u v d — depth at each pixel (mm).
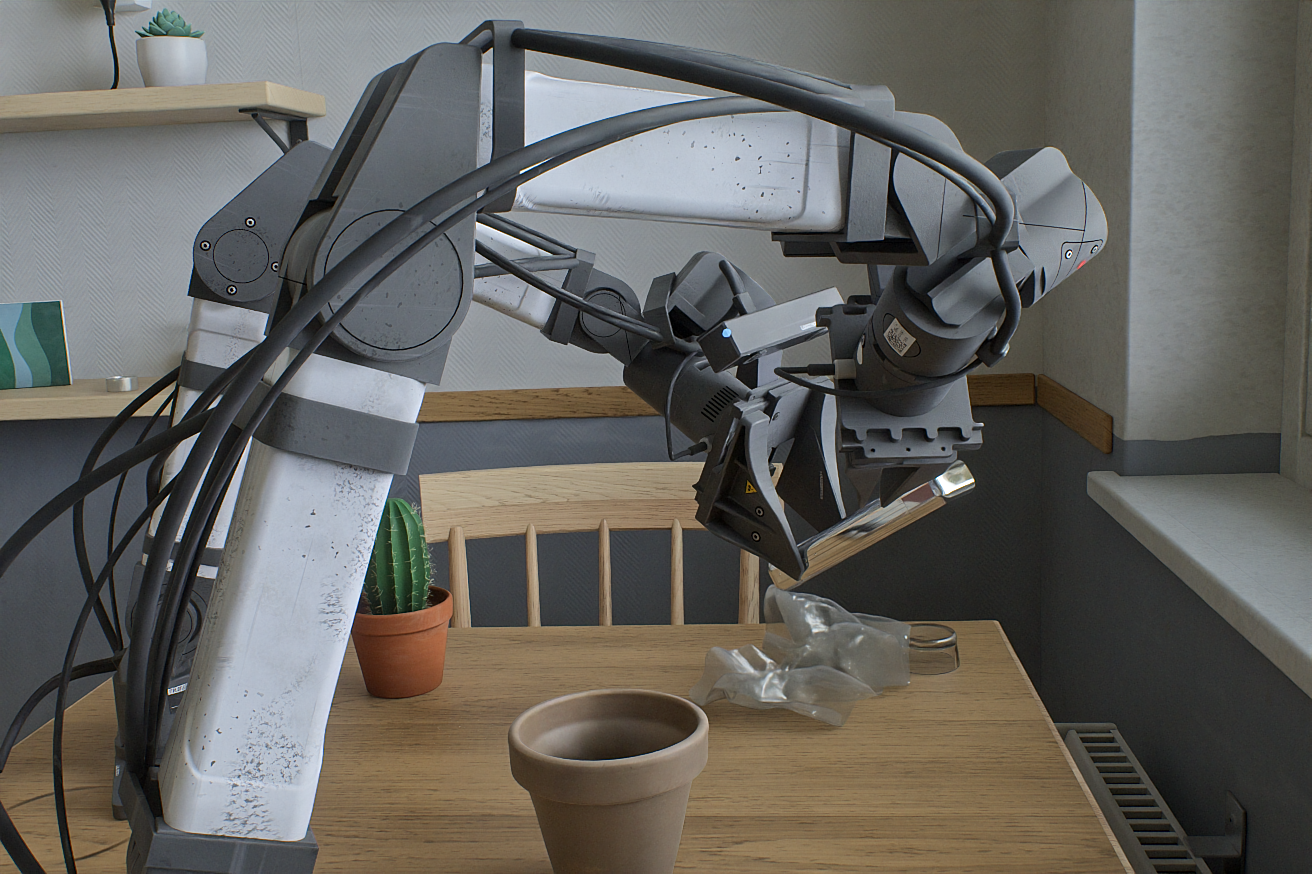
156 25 1589
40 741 997
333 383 498
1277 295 1262
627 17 1658
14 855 547
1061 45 1528
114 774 904
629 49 463
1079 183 647
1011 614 1749
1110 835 780
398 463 513
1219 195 1250
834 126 574
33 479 1843
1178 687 1141
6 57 1740
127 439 1820
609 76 1673
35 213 1774
